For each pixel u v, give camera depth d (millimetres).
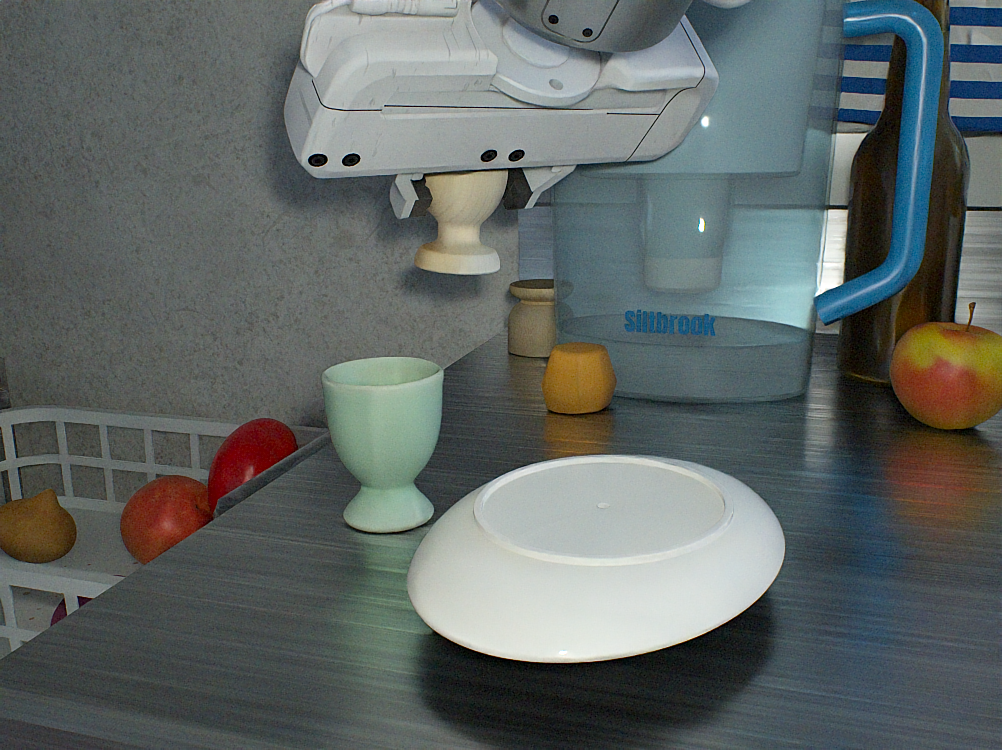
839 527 383
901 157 531
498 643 262
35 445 1046
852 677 278
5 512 846
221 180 897
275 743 246
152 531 794
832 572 344
